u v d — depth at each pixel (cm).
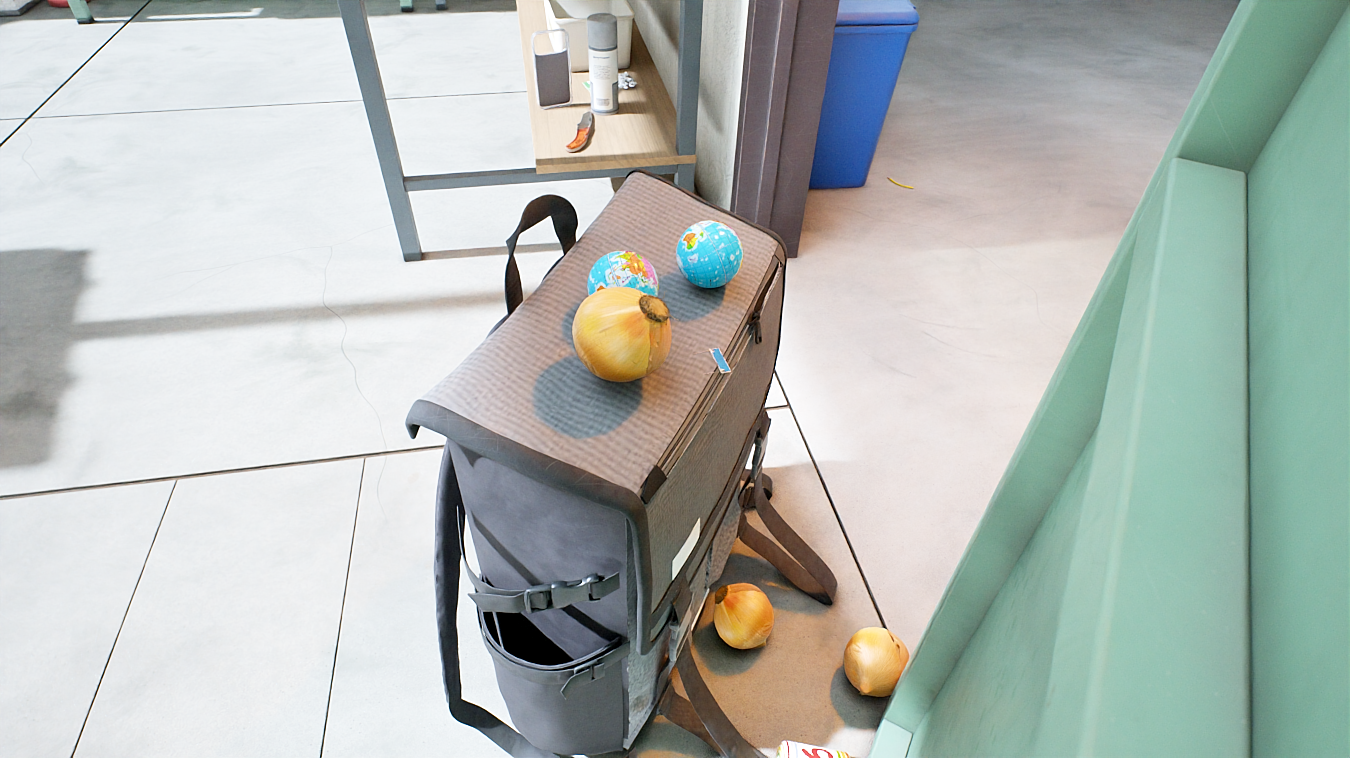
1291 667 17.0
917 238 170.2
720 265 67.6
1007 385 134.5
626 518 57.1
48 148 196.2
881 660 88.1
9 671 93.2
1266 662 18.1
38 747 86.6
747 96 136.9
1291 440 21.5
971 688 58.6
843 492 116.0
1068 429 51.9
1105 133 212.3
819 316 148.5
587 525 59.3
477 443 55.3
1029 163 198.1
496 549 68.1
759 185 149.1
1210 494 22.5
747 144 143.4
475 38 261.6
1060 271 161.3
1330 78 31.1
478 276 156.8
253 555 106.1
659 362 58.7
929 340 143.5
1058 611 40.7
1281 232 29.5
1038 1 302.4
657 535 59.2
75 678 92.7
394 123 210.4
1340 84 29.6
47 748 86.6
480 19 276.5
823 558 107.1
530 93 177.2
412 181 149.1
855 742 88.4
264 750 86.8
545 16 218.3
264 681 92.7
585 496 54.6
